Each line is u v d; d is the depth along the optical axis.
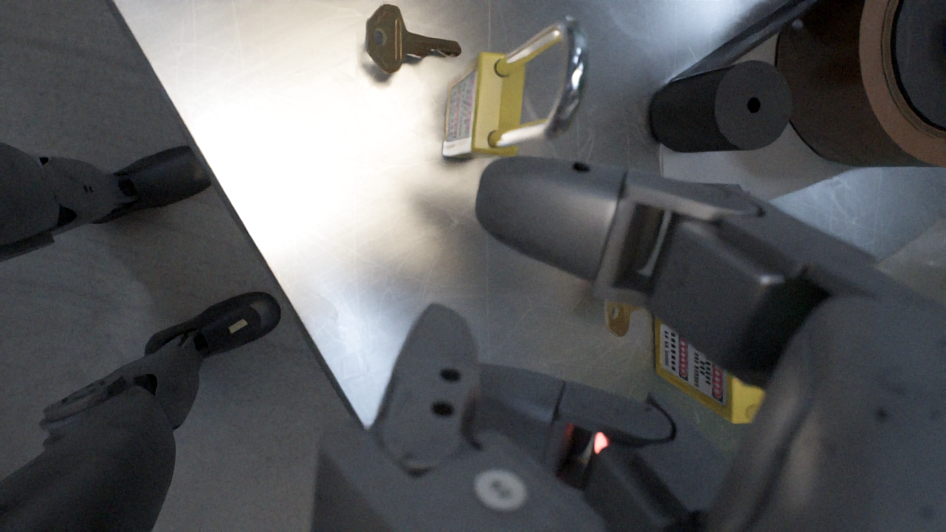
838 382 0.073
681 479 0.134
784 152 0.301
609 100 0.282
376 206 0.268
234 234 0.943
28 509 0.347
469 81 0.221
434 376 0.103
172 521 0.985
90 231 0.902
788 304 0.108
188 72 0.246
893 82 0.249
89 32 0.865
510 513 0.080
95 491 0.390
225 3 0.245
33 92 0.862
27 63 0.855
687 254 0.117
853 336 0.079
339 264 0.268
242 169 0.255
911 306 0.093
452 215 0.275
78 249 0.902
